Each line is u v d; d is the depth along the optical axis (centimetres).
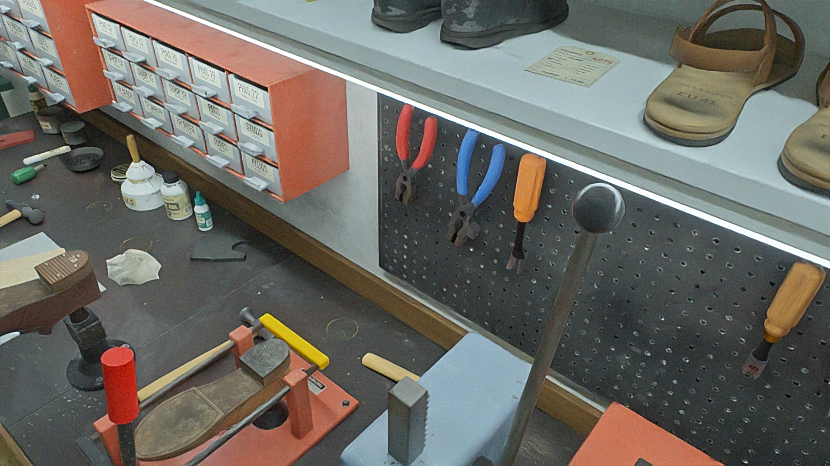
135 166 153.5
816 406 74.2
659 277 80.5
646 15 68.2
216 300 131.2
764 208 40.1
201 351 119.4
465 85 51.8
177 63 109.8
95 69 144.7
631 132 44.5
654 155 43.5
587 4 70.9
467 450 62.2
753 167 40.8
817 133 41.3
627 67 55.0
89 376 111.6
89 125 194.2
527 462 102.0
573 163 49.2
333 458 101.4
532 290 97.3
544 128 48.6
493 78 51.9
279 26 64.6
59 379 112.8
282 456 100.1
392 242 116.4
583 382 99.5
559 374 105.7
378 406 110.2
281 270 139.8
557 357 100.8
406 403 54.4
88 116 193.1
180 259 141.9
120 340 119.6
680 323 81.7
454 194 98.9
